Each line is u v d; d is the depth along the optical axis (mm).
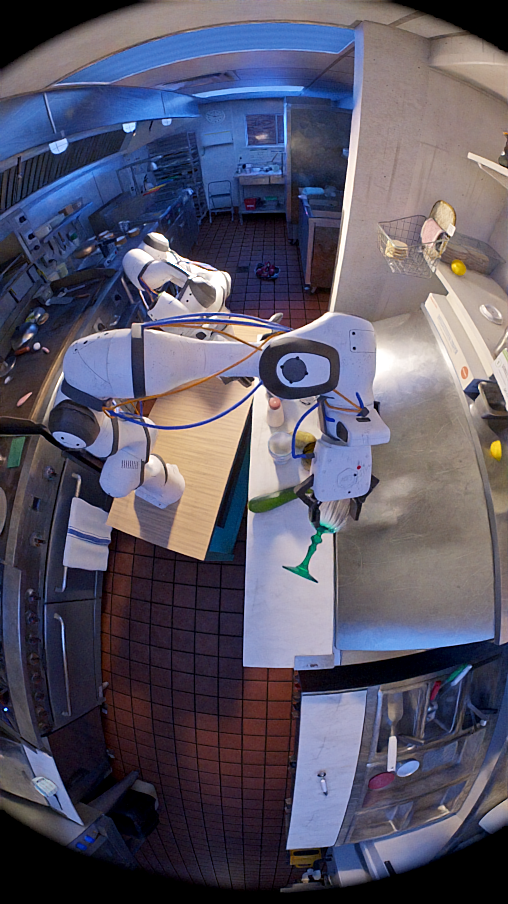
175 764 882
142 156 2302
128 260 716
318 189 2090
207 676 1248
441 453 676
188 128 2264
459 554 552
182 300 684
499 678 489
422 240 733
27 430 1045
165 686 1201
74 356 333
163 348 359
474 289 697
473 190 538
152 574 1539
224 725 1079
